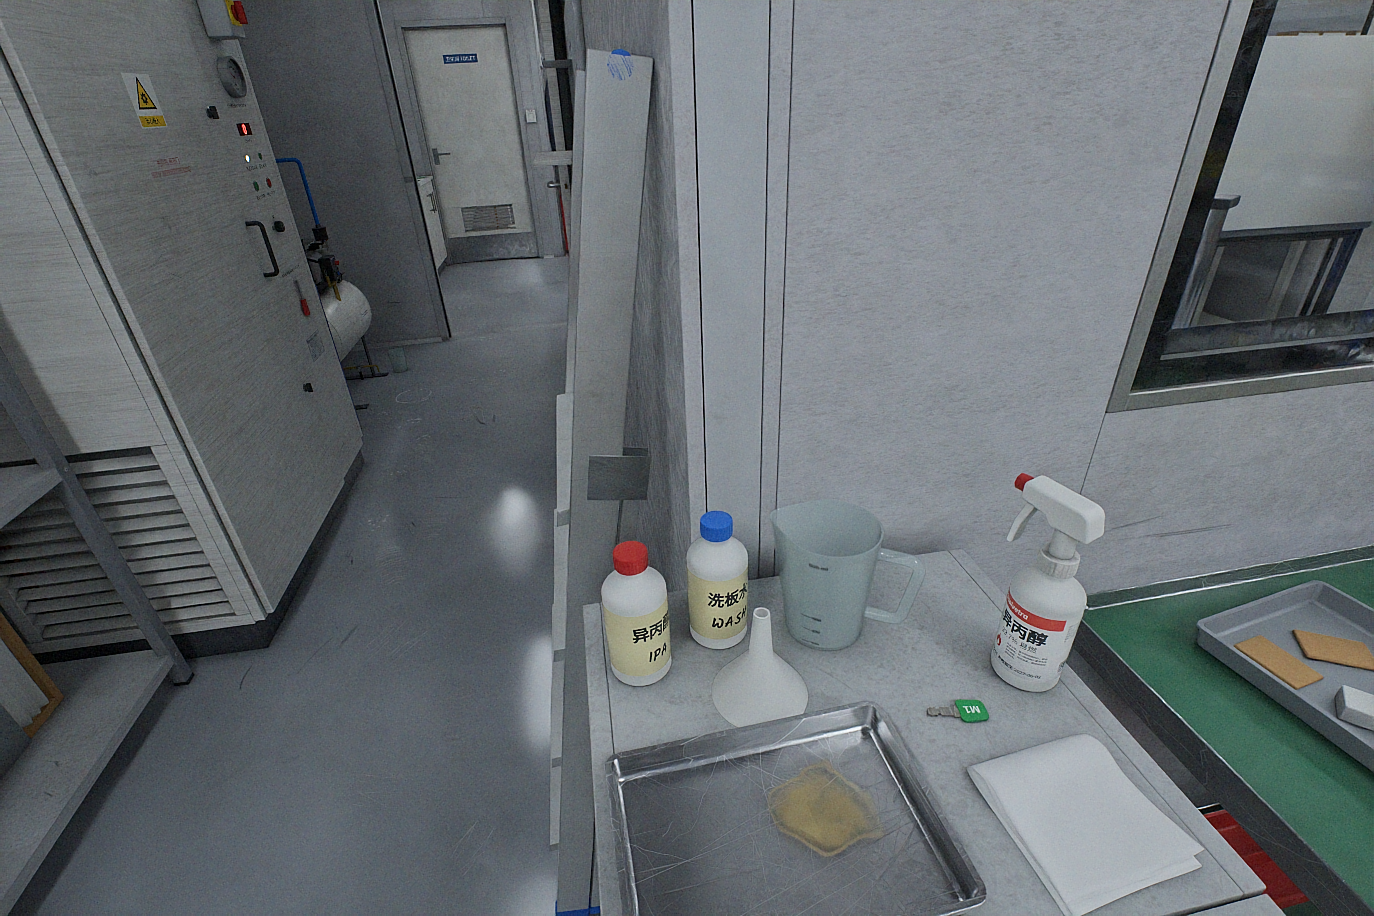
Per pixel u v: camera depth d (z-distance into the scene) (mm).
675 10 483
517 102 5924
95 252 1357
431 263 4165
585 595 856
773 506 727
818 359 647
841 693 595
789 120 536
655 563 1372
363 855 1367
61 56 1291
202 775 1548
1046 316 669
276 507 1965
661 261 691
